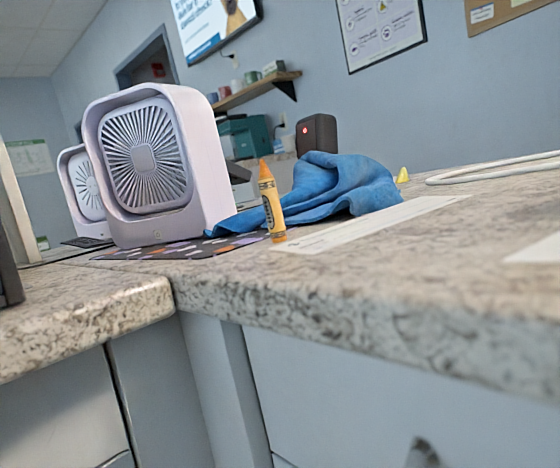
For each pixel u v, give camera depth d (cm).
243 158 293.0
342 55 250.9
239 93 296.0
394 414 29.2
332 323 25.4
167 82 528.0
